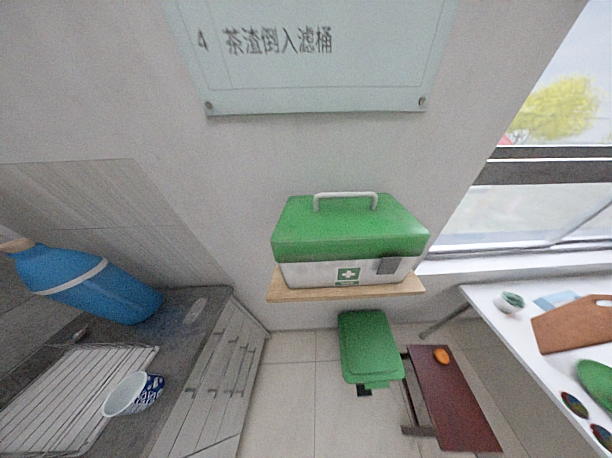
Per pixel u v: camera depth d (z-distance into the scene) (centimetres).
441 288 77.6
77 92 23.6
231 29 20.1
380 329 78.8
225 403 59.2
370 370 65.1
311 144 30.7
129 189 34.8
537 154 43.0
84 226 41.3
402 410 81.9
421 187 38.3
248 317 82.3
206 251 50.4
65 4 18.2
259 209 40.5
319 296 28.8
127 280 46.0
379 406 83.4
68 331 47.8
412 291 29.2
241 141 29.7
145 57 21.6
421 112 27.8
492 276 72.1
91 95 23.9
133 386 34.5
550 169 45.3
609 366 44.0
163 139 28.7
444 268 69.1
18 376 38.4
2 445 29.2
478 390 87.2
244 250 51.1
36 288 32.6
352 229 23.0
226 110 25.9
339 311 91.2
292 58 22.2
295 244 21.3
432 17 20.1
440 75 24.5
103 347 43.2
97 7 18.5
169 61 22.0
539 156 43.4
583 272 75.1
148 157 30.6
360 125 28.9
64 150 28.9
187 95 24.7
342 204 30.4
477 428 52.5
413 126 29.3
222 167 32.8
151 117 26.3
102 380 37.8
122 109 25.4
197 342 45.6
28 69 21.6
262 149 30.9
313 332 116.5
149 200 37.0
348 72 23.5
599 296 41.6
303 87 24.5
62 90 23.3
